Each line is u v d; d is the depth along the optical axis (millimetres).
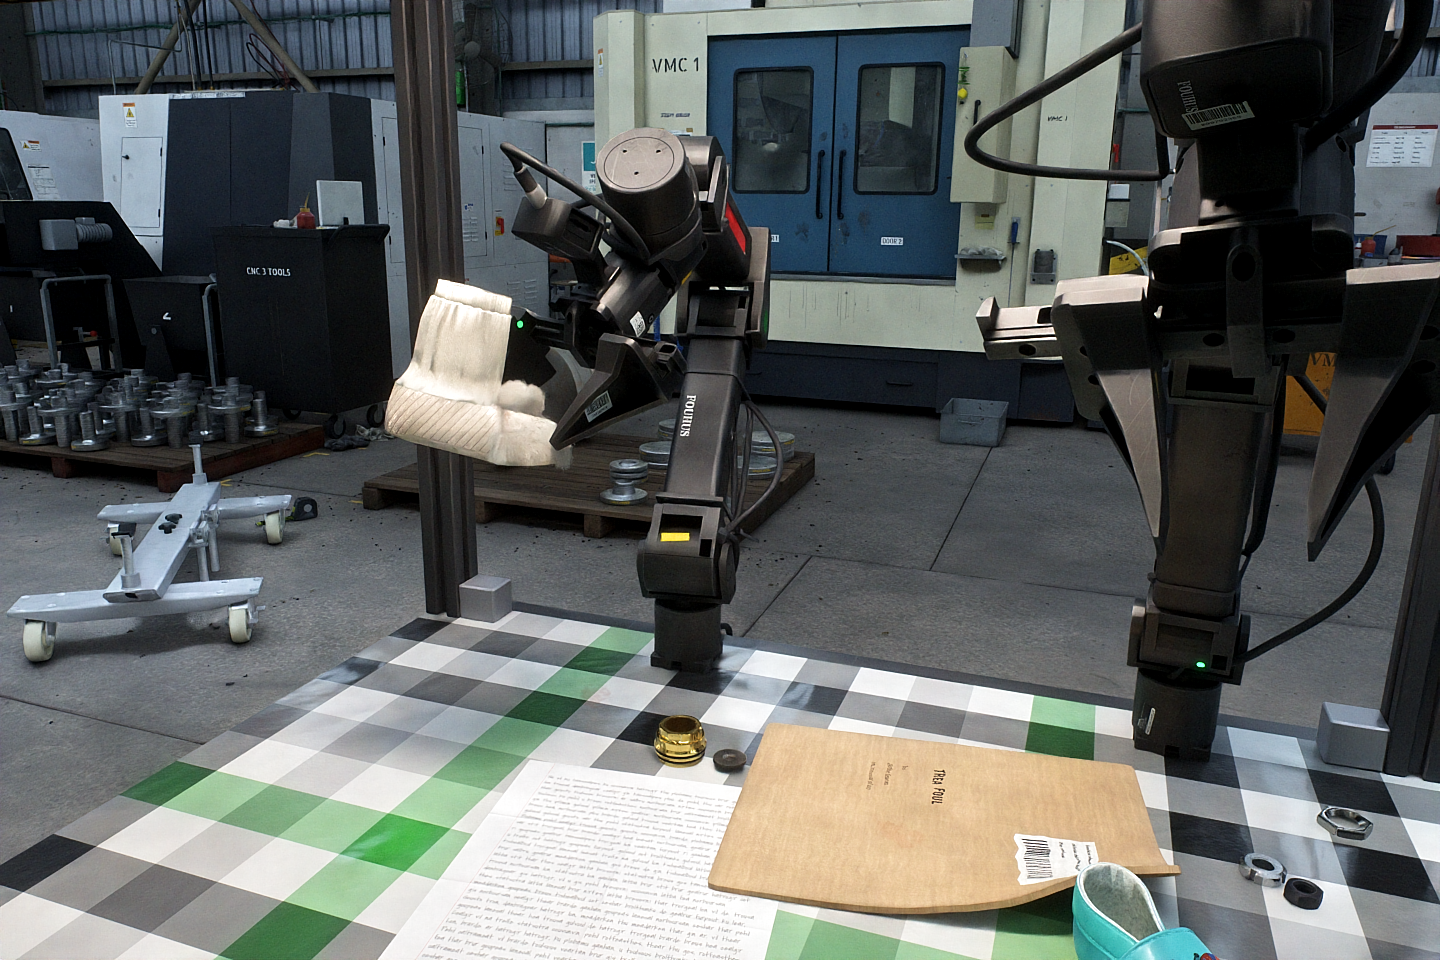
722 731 846
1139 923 592
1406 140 7780
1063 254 5368
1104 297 332
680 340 1051
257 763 790
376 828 710
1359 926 625
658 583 916
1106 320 331
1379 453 312
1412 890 658
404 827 712
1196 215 345
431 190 963
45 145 8932
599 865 673
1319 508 286
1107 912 602
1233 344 333
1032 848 688
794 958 593
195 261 6647
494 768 787
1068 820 721
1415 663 767
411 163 964
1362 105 319
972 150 552
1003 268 5620
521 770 784
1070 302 337
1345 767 802
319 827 710
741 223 971
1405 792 769
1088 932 571
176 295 5548
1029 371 5743
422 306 999
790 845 689
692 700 897
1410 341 291
